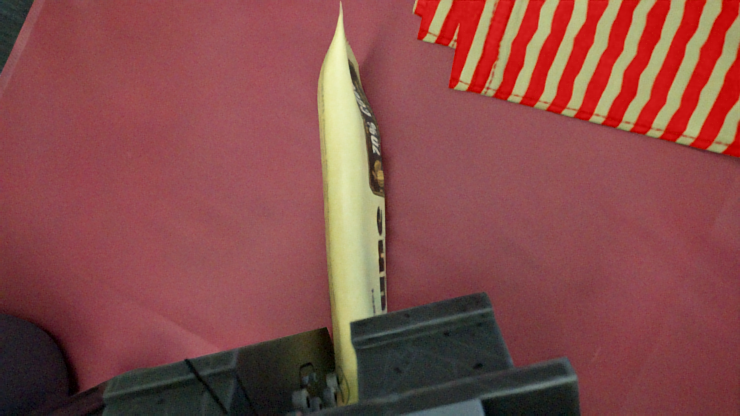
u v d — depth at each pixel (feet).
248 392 0.329
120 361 0.780
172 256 0.774
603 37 0.661
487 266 0.702
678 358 0.660
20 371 0.669
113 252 0.790
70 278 0.799
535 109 0.701
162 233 0.778
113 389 0.326
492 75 0.701
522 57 0.688
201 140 0.775
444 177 0.716
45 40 0.824
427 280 0.714
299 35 0.758
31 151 0.819
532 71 0.688
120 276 0.786
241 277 0.756
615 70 0.663
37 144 0.818
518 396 0.248
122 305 0.784
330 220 0.543
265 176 0.757
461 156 0.714
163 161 0.783
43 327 0.803
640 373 0.667
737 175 0.659
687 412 0.656
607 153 0.684
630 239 0.675
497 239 0.702
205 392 0.313
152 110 0.790
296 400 0.414
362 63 0.741
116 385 0.328
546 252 0.691
